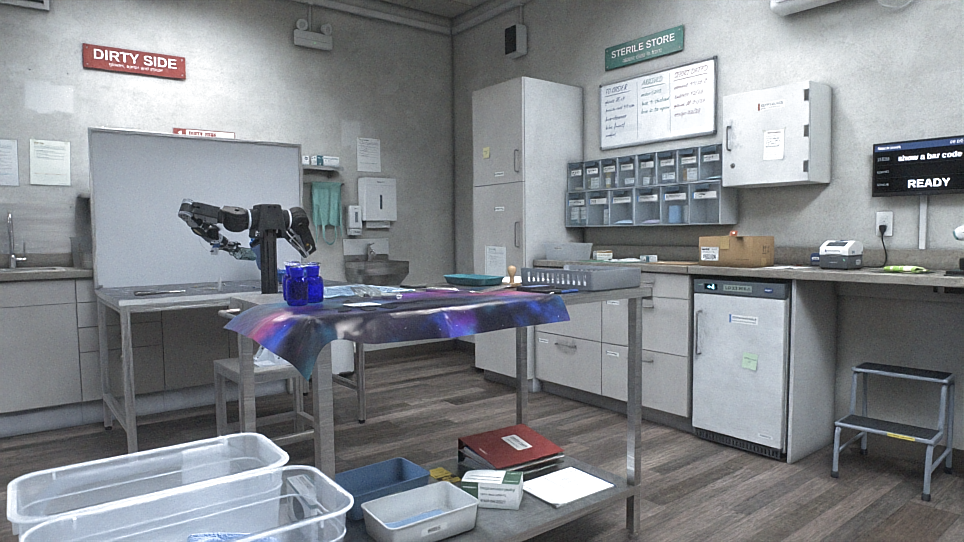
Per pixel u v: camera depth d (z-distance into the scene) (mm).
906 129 2789
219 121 4406
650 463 2879
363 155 5113
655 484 2636
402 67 5303
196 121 4311
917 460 2806
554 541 2156
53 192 3809
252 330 1473
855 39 2941
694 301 3178
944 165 2618
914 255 2772
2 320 3220
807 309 2862
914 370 2690
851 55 2960
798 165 2955
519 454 2285
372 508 1844
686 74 3689
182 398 3857
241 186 3887
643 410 3564
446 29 5514
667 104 3808
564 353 3960
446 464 2367
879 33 2855
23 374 3287
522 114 4035
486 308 1638
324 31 4774
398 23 5249
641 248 4009
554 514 1931
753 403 2942
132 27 4034
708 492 2543
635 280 2088
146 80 4103
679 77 3729
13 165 3672
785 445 2874
